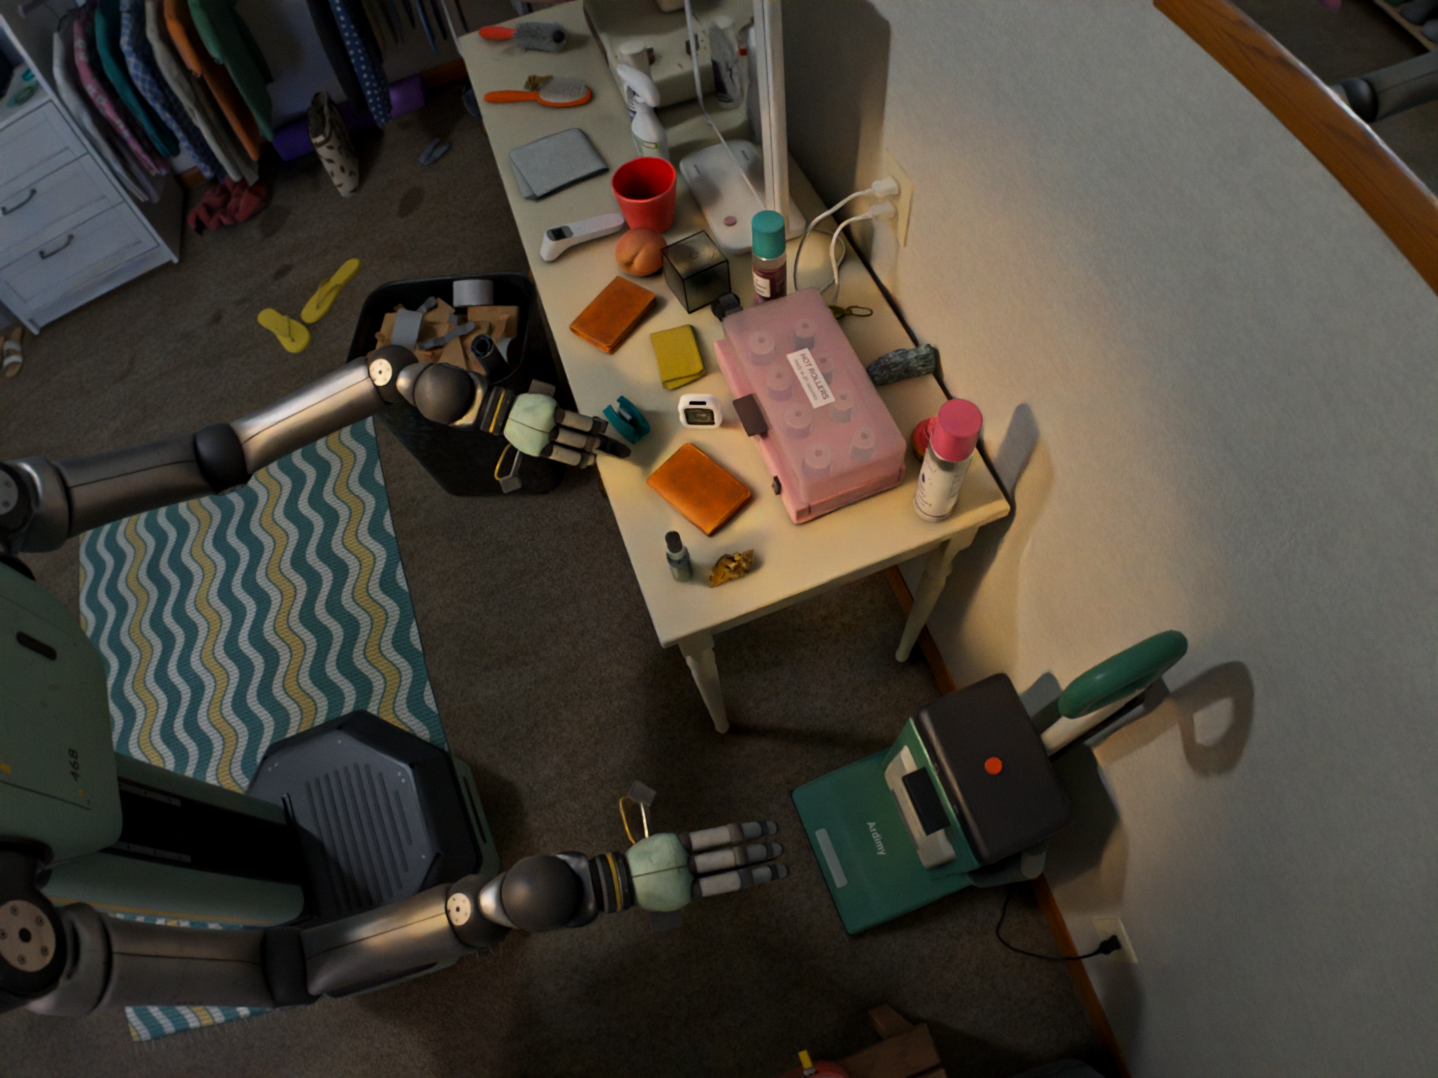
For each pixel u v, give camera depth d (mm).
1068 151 726
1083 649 1072
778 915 1591
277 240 2538
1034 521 1095
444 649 1882
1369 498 518
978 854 1027
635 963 1566
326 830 1459
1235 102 506
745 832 824
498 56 1661
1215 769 830
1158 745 944
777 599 1087
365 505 2060
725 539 1127
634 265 1305
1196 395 683
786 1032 1489
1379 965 604
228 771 1776
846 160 1257
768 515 1138
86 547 2075
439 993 1552
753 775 1718
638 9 1576
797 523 1130
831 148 1296
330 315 2361
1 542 716
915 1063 1068
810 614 1862
